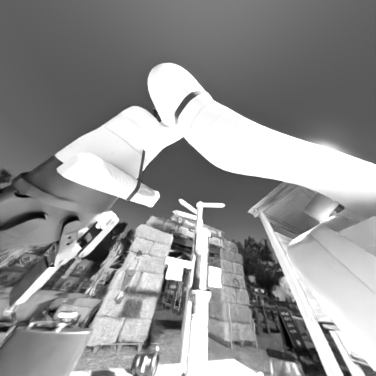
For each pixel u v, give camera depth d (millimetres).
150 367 287
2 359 113
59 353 127
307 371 2224
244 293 3962
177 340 2915
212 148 111
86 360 1749
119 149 110
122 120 116
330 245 77
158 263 3253
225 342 2945
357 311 57
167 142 165
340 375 798
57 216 102
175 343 2730
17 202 80
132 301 2514
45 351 123
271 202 1928
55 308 2486
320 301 71
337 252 72
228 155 102
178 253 10935
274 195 1967
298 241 100
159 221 4166
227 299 3559
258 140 86
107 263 4081
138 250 3236
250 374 352
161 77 129
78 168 63
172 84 128
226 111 109
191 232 4486
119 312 2337
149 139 131
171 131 175
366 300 56
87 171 66
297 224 2462
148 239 3510
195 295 254
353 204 73
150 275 2979
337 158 65
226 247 4927
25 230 83
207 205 2264
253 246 19103
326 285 68
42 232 97
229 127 98
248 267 17313
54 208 98
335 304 63
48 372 118
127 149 115
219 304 3562
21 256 6343
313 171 73
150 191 118
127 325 2270
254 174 107
